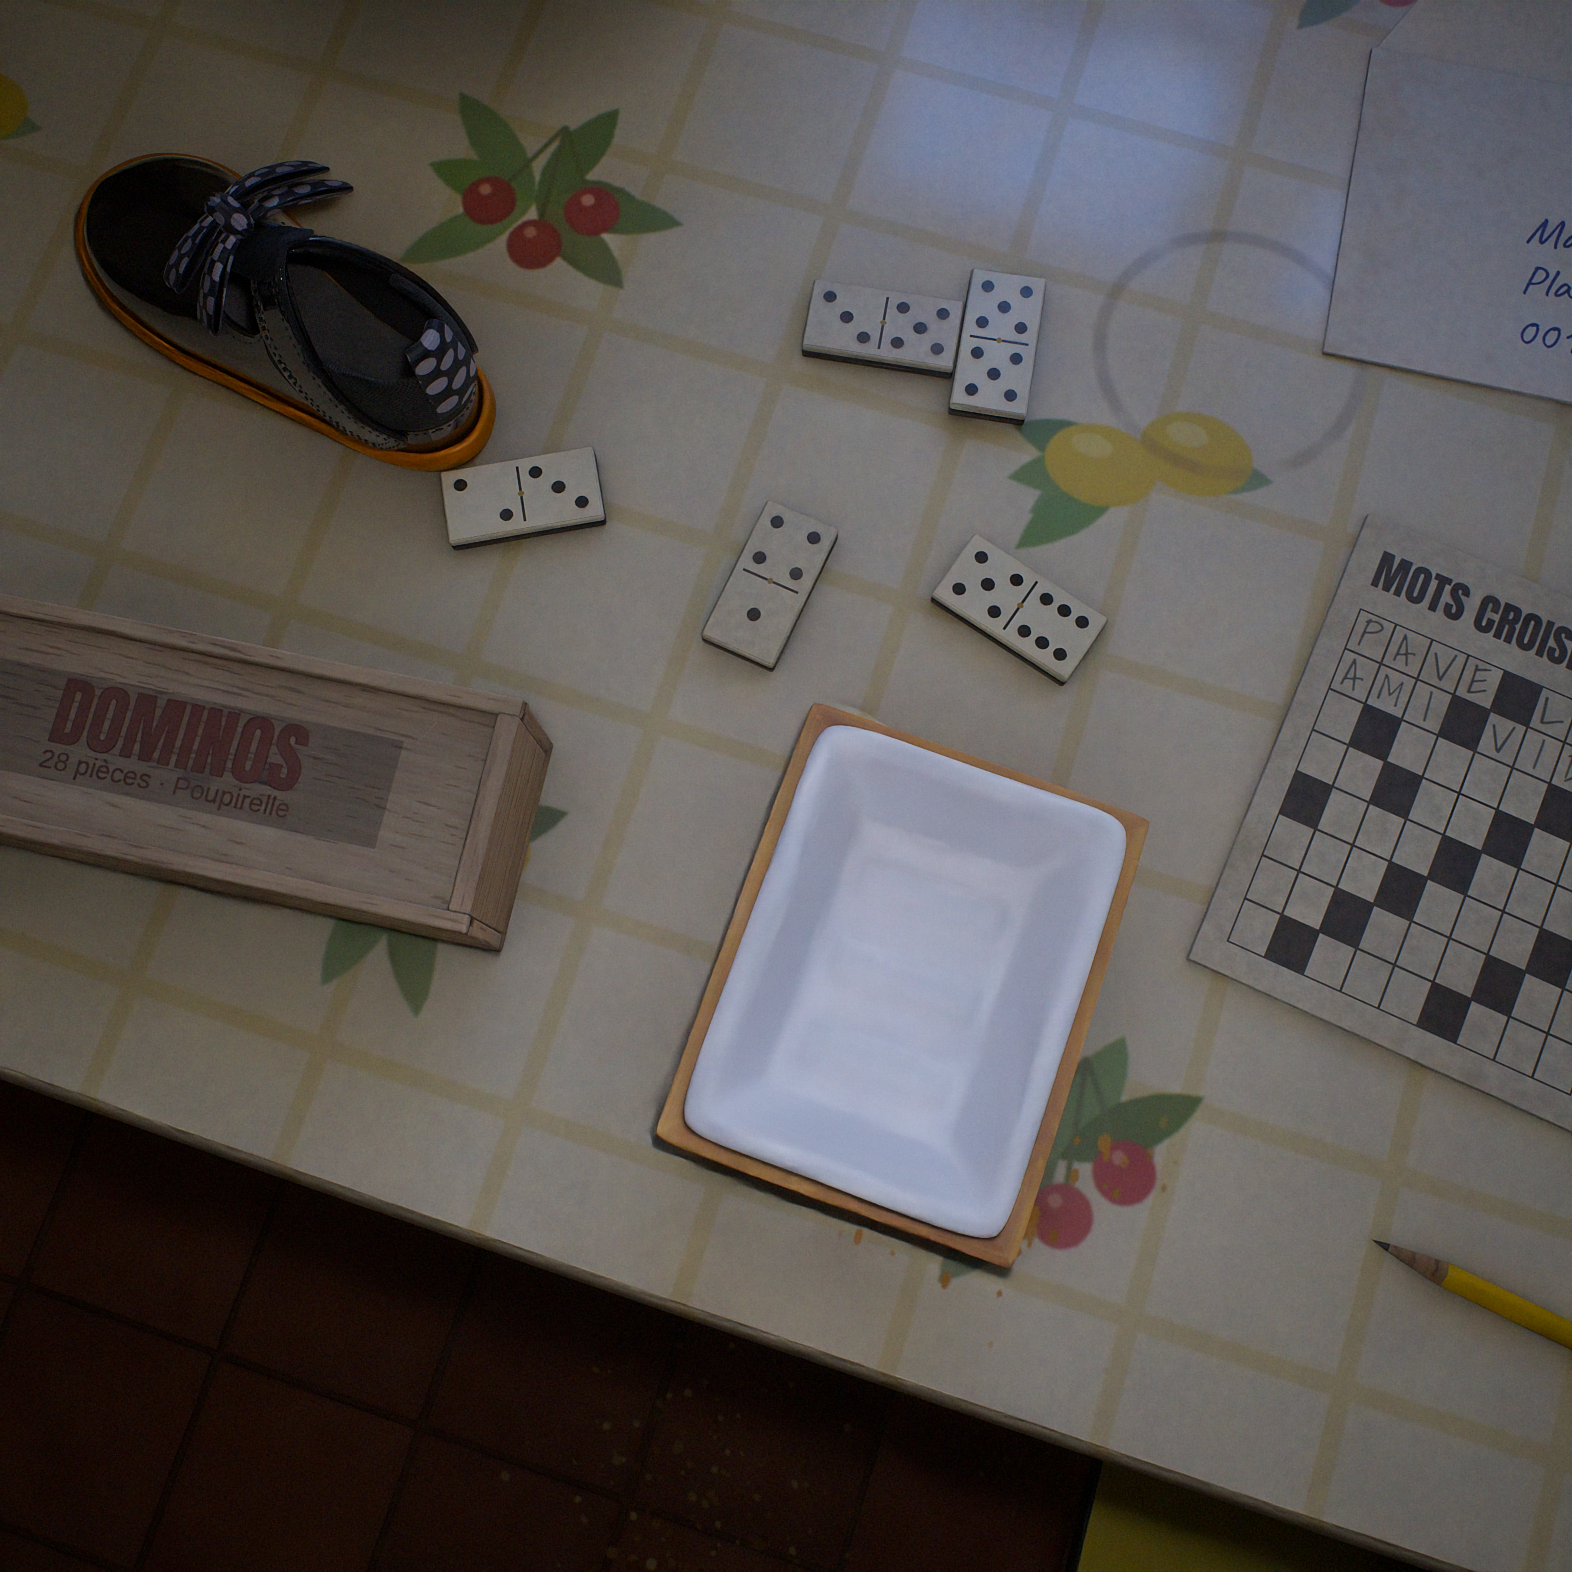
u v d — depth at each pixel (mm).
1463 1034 418
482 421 448
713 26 494
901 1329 406
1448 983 421
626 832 437
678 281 474
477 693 394
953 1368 404
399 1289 1128
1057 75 488
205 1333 1123
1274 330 468
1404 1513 394
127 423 466
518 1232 413
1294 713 438
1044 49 490
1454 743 436
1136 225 476
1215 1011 423
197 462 463
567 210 480
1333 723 437
